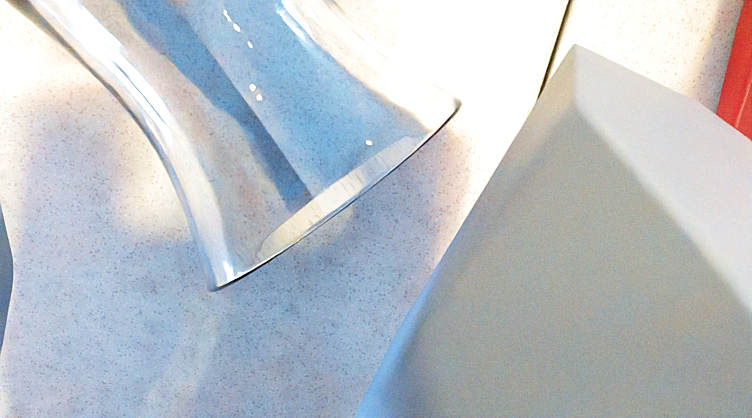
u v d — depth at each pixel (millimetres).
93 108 130
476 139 132
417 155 133
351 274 138
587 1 127
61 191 133
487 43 128
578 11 127
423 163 133
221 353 142
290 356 142
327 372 143
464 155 133
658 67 130
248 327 140
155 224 135
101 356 141
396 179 134
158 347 141
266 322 140
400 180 134
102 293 138
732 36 129
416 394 55
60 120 130
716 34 129
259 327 140
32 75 128
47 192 133
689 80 131
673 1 127
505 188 50
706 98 131
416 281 139
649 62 130
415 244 137
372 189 134
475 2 127
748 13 122
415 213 136
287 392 144
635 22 128
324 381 143
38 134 131
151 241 136
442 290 58
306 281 138
